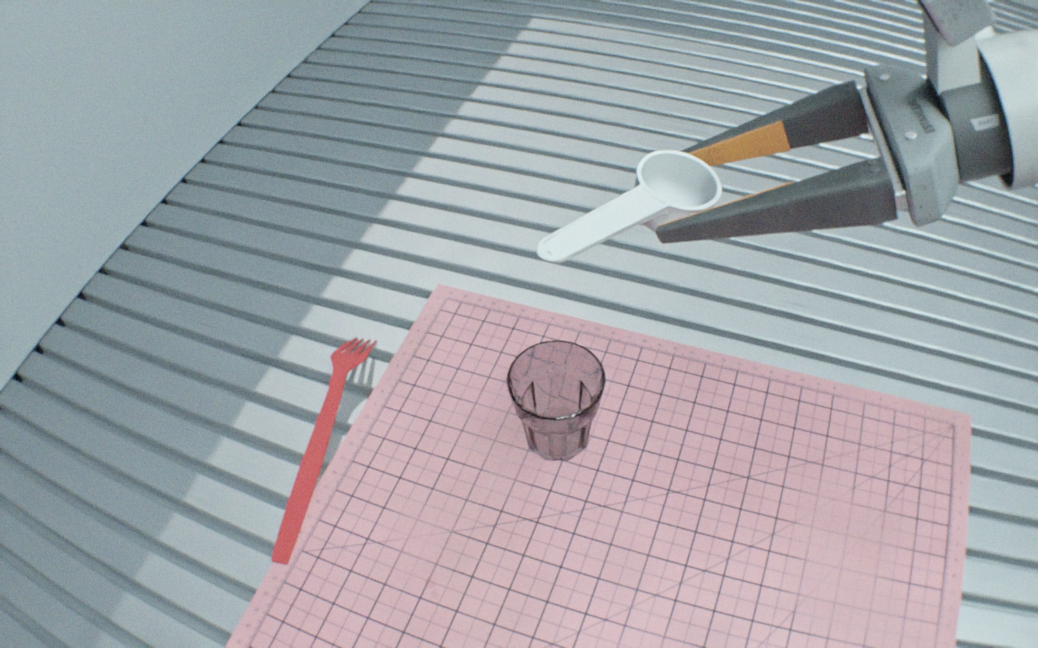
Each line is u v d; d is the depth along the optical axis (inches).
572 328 24.23
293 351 24.30
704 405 22.01
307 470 20.77
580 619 17.95
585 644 17.50
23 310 24.11
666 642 17.39
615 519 19.75
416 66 35.90
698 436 21.32
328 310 25.43
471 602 18.39
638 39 36.73
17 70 21.20
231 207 29.49
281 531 19.69
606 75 34.46
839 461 20.41
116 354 24.56
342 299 25.74
